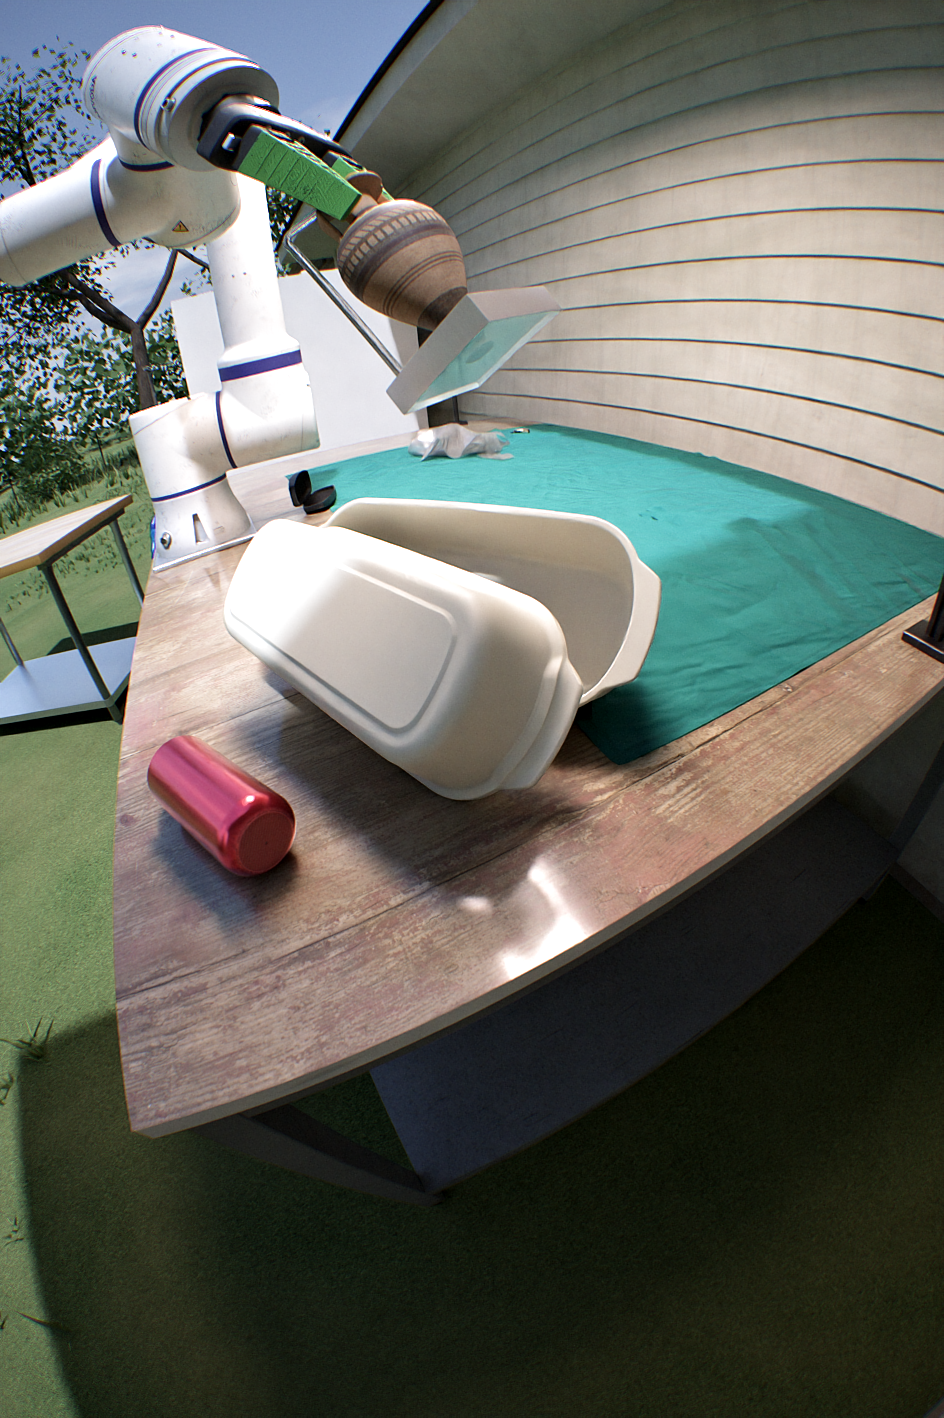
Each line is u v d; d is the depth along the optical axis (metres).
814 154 0.619
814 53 0.424
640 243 1.182
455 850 0.345
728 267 0.997
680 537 0.752
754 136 0.701
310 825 0.372
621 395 1.565
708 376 1.227
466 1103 0.754
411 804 0.381
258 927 0.306
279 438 0.871
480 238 1.814
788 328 0.949
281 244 3.299
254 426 0.836
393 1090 0.778
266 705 0.498
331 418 2.378
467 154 1.573
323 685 0.364
